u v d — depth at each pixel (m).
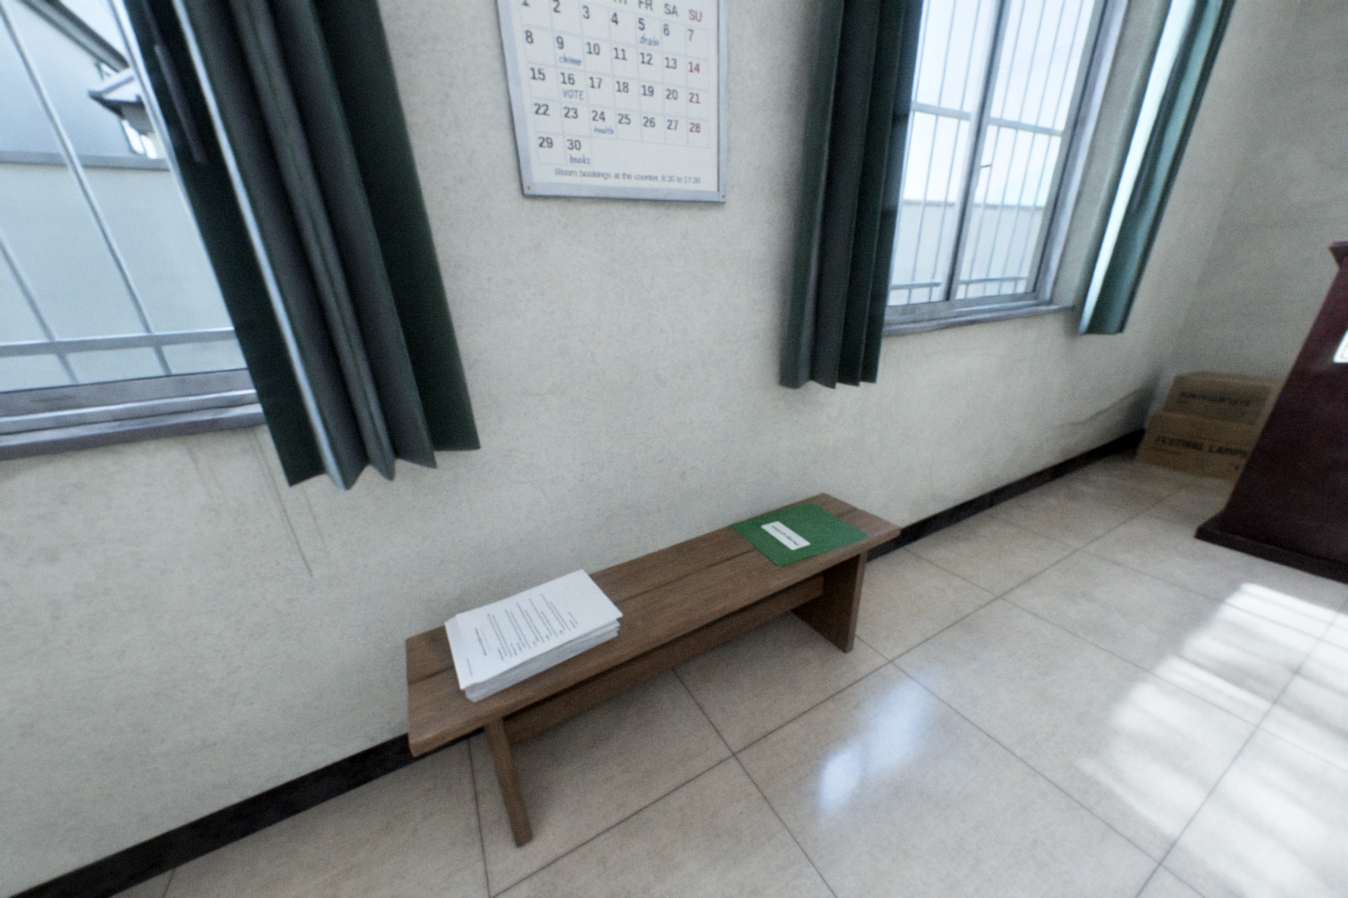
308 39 0.589
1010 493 2.301
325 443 0.712
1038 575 1.738
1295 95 2.194
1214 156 2.205
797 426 1.440
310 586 0.925
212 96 0.543
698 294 1.130
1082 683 1.281
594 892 0.892
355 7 0.624
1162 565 1.757
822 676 1.348
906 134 1.052
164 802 0.923
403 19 0.728
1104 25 1.698
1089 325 1.944
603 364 1.070
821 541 1.250
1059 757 1.091
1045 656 1.376
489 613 0.969
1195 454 2.461
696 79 0.959
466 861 0.951
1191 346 2.663
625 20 0.865
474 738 1.215
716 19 0.941
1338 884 0.847
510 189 0.871
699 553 1.229
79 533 0.739
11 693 0.762
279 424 0.739
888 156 1.092
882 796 1.030
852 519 1.359
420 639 0.972
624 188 0.953
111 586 0.779
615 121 0.912
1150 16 1.635
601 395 1.093
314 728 1.020
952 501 2.061
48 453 0.682
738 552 1.224
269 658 0.931
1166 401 2.568
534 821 1.017
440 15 0.747
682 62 0.936
